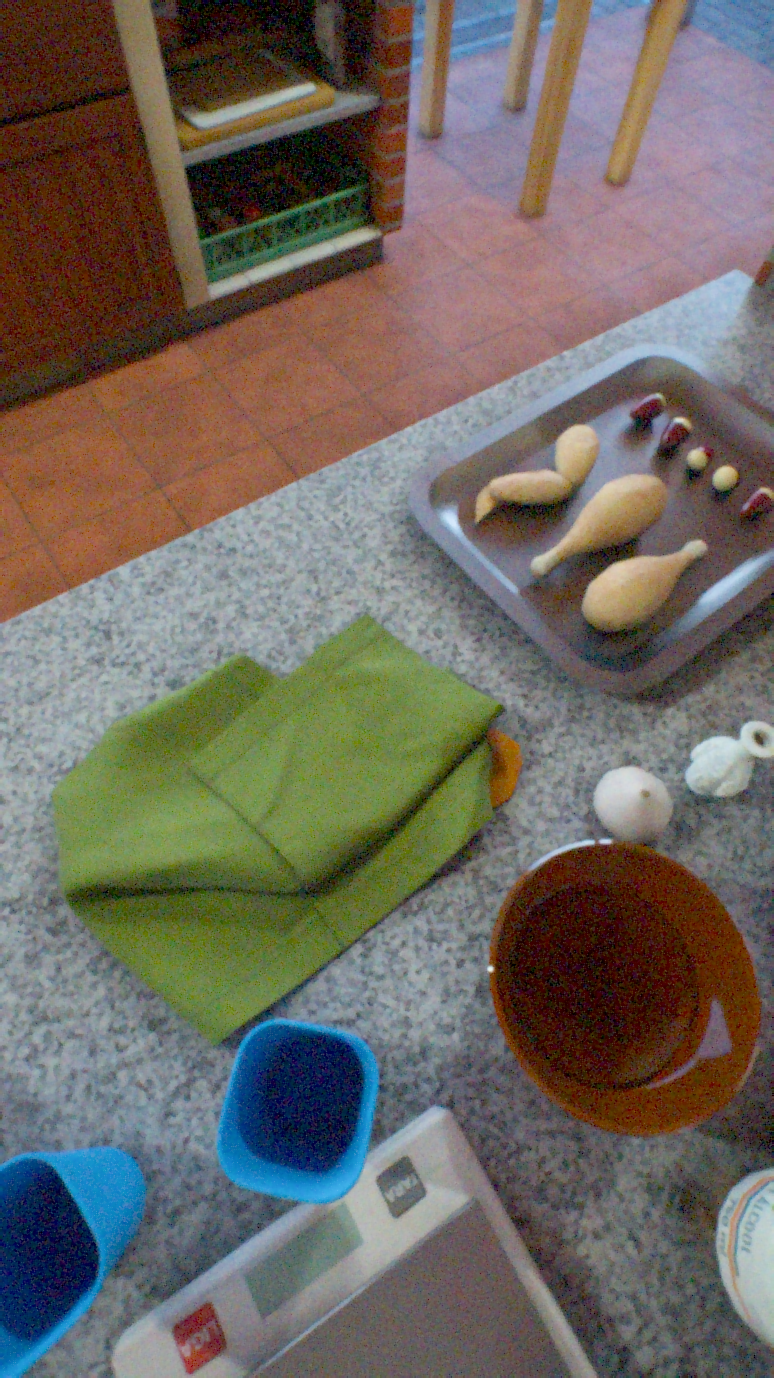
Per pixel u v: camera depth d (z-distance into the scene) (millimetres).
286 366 1930
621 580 473
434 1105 370
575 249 2238
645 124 2284
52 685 471
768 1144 369
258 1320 309
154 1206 345
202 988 379
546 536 547
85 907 394
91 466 1734
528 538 545
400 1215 328
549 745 467
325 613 507
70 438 1773
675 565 505
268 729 457
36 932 400
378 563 529
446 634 503
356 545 536
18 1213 314
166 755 445
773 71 2860
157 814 423
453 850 421
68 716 461
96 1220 265
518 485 543
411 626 505
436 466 548
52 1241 331
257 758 444
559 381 631
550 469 580
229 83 1640
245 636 495
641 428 606
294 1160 311
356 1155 289
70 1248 334
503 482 546
